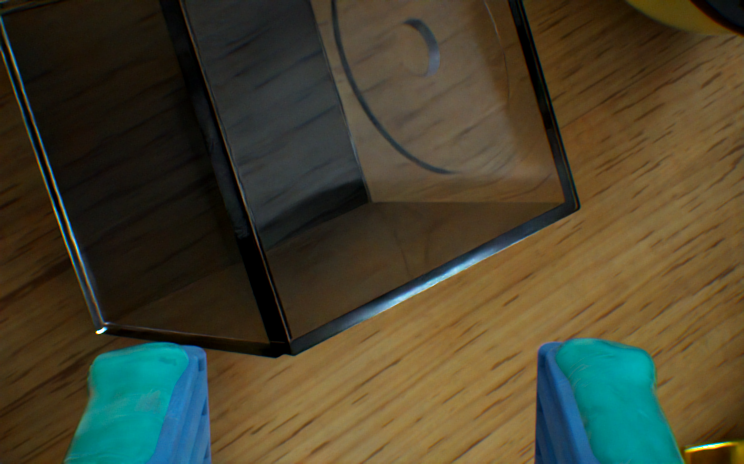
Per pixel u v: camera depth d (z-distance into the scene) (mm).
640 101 486
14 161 381
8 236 380
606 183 479
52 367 387
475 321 454
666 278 492
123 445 180
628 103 483
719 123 504
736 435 510
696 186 499
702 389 501
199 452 200
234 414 413
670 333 494
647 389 195
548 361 202
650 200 488
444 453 449
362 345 434
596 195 477
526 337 463
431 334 446
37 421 385
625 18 482
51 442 387
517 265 461
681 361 496
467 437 453
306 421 425
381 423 437
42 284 385
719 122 504
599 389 192
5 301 380
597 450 179
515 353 461
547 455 197
